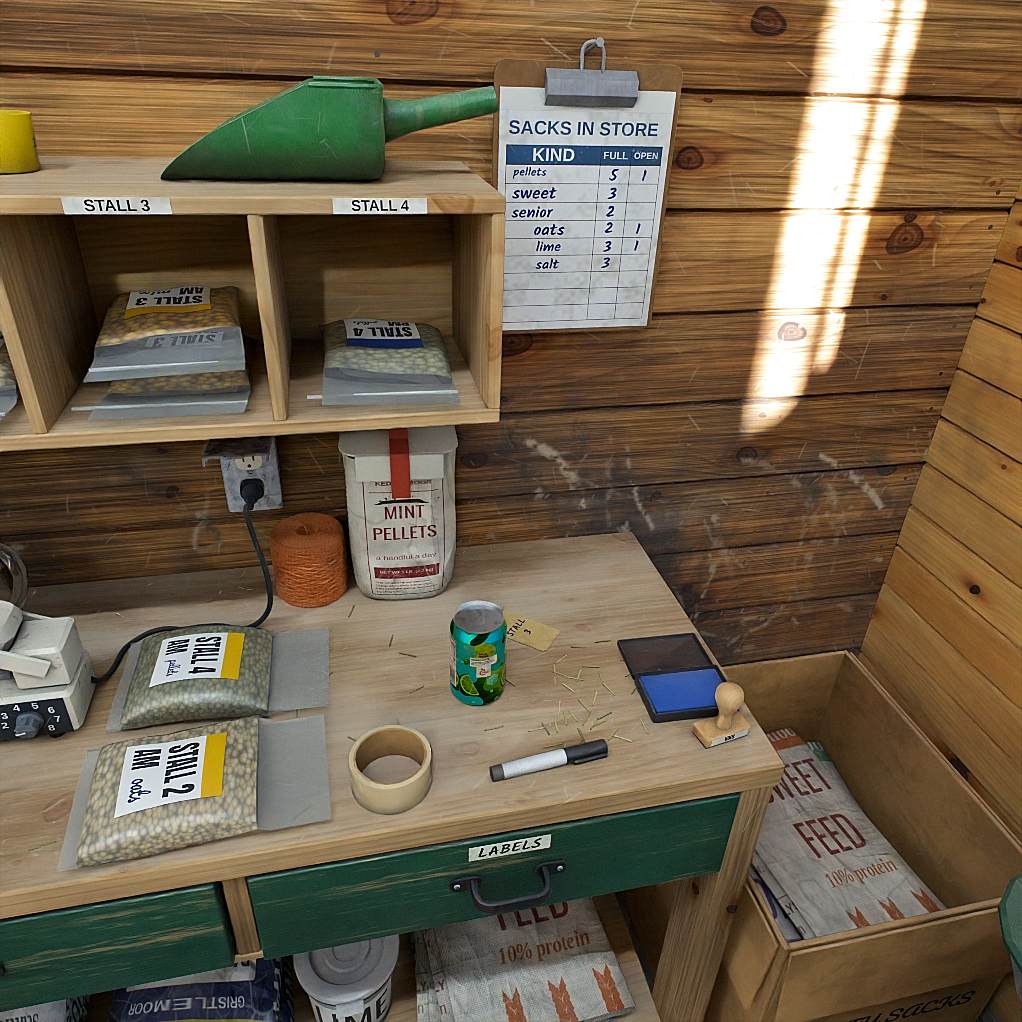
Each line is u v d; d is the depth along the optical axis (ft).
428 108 2.547
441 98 2.553
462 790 2.717
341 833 2.552
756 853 4.377
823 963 3.403
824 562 4.692
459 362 3.156
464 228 2.910
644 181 3.220
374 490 3.295
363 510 3.346
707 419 3.992
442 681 3.179
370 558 3.471
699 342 3.760
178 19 2.692
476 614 2.987
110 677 3.132
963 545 4.247
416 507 3.365
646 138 3.136
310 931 2.736
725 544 4.447
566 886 2.940
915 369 4.121
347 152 2.392
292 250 3.109
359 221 3.109
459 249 3.056
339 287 3.220
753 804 2.979
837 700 5.158
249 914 2.679
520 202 3.153
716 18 3.061
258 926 2.661
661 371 3.794
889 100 3.394
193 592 3.628
